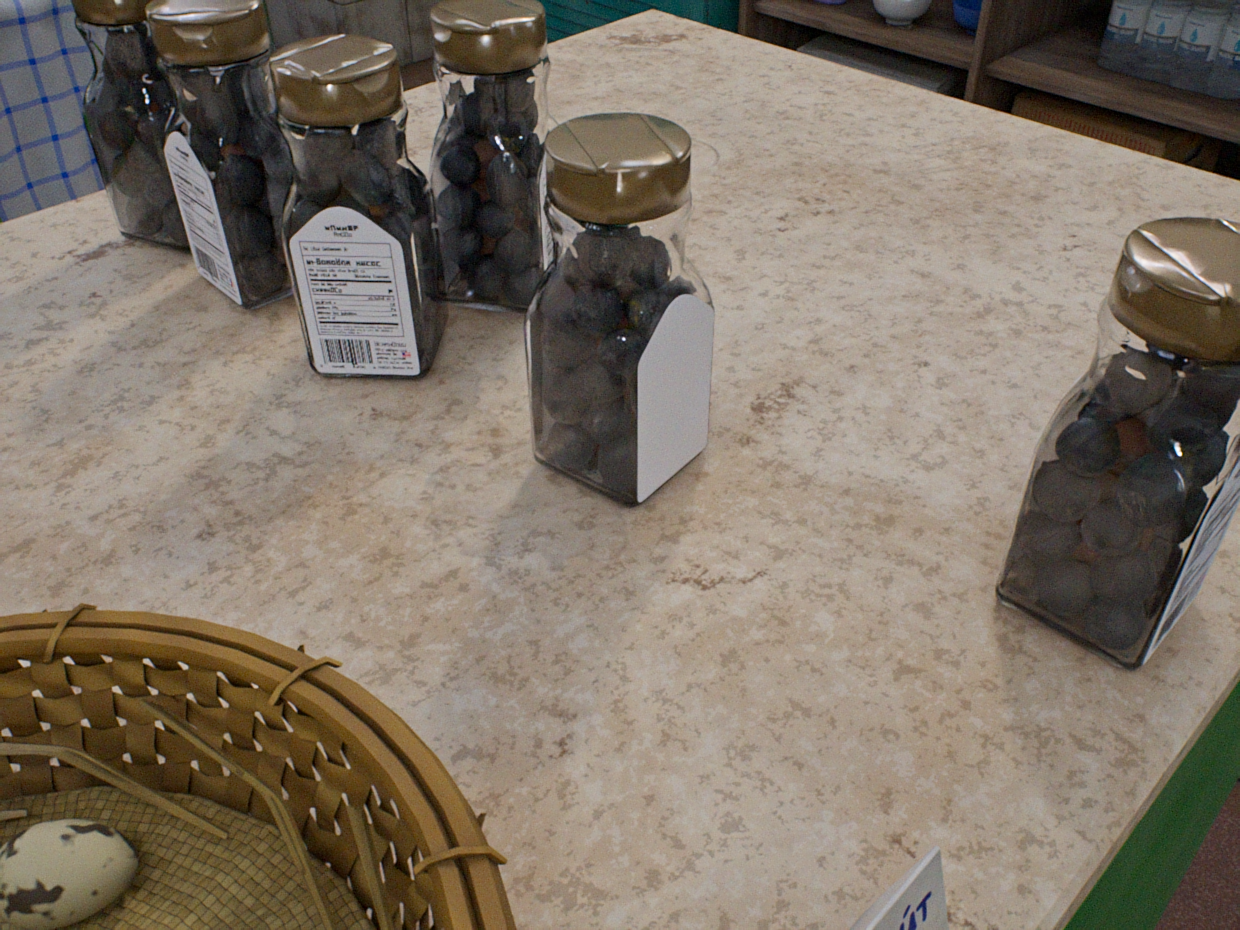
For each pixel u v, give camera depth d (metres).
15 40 1.277
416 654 0.387
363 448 0.476
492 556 0.424
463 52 0.480
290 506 0.447
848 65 2.283
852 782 0.346
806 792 0.343
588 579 0.415
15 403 0.502
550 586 0.412
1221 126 1.798
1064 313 0.559
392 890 0.280
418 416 0.494
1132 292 0.319
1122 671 0.380
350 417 0.494
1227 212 0.644
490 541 0.431
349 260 0.475
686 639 0.391
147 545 0.430
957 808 0.338
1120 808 0.339
